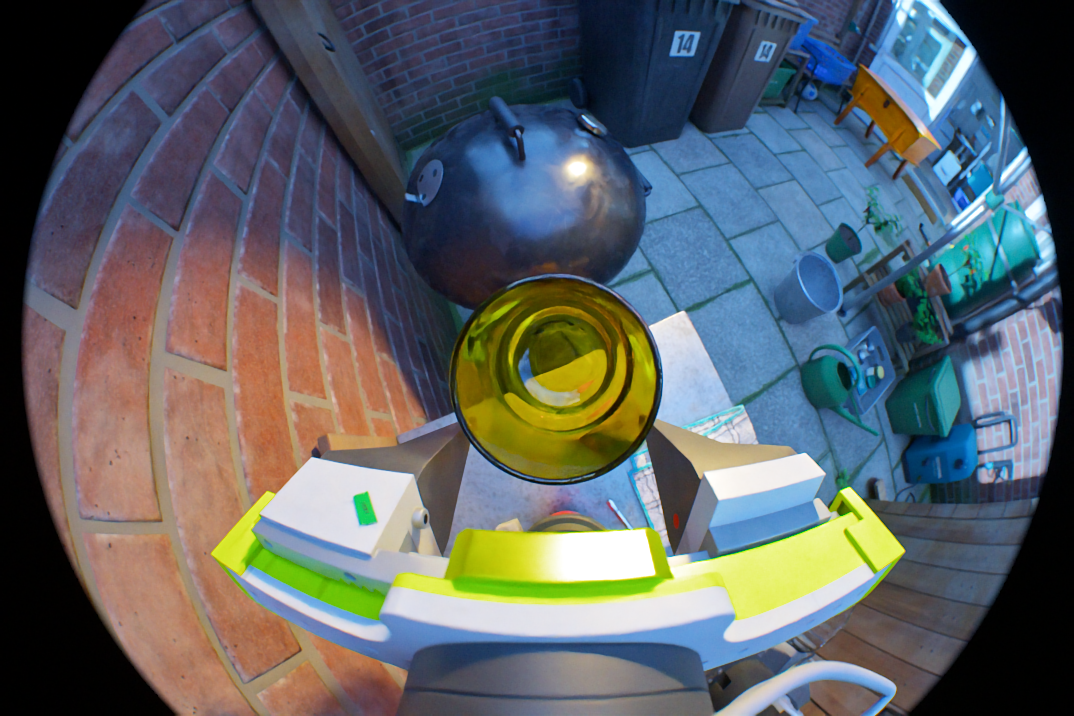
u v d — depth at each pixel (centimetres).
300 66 33.5
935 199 143.7
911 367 99.7
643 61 98.3
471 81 142.2
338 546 5.0
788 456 7.4
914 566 28.5
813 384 104.5
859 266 126.8
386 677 15.3
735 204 141.2
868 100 119.6
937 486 74.0
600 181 44.8
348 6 69.8
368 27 85.8
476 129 46.3
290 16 22.9
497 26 113.4
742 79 114.2
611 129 155.6
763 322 122.3
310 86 38.7
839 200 141.3
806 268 112.5
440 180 43.9
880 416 102.1
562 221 43.8
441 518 9.1
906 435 95.5
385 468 8.1
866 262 127.2
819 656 30.7
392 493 6.8
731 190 144.0
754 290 126.9
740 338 121.1
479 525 34.7
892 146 117.1
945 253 69.3
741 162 150.5
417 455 9.0
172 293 12.7
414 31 99.4
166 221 11.9
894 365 104.4
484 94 153.8
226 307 19.1
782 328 120.7
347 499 6.4
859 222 135.8
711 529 6.4
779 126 163.0
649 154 153.4
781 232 135.2
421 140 166.5
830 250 125.9
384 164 68.1
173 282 12.9
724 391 37.3
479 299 49.9
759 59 99.1
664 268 132.4
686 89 118.5
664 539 31.4
